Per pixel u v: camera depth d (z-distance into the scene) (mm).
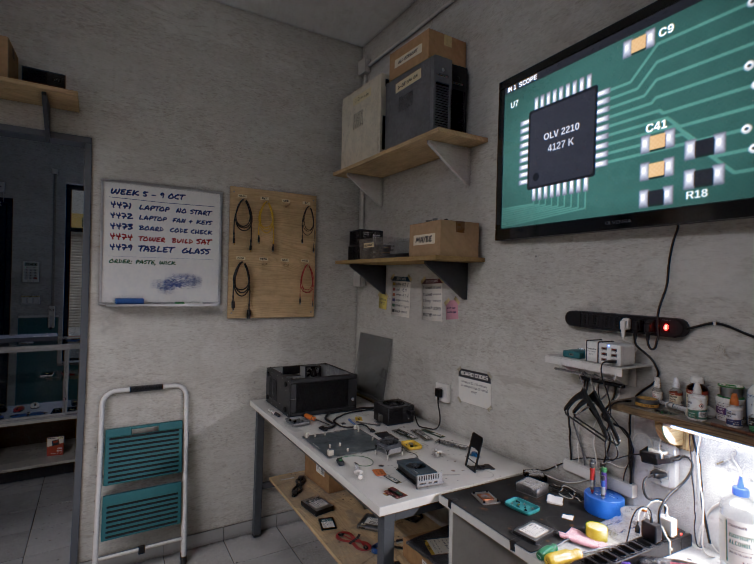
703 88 1297
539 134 1790
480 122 2143
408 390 2583
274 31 2835
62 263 4845
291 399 2420
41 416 3471
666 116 1379
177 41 2573
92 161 2382
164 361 2547
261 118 2797
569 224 1655
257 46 2785
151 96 2511
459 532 1613
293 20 2833
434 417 2382
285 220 2854
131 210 2455
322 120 2989
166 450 2493
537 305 1842
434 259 1963
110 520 2340
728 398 1239
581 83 1634
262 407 2616
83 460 2375
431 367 2411
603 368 1436
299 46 2912
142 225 2480
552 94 1742
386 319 2796
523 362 1896
